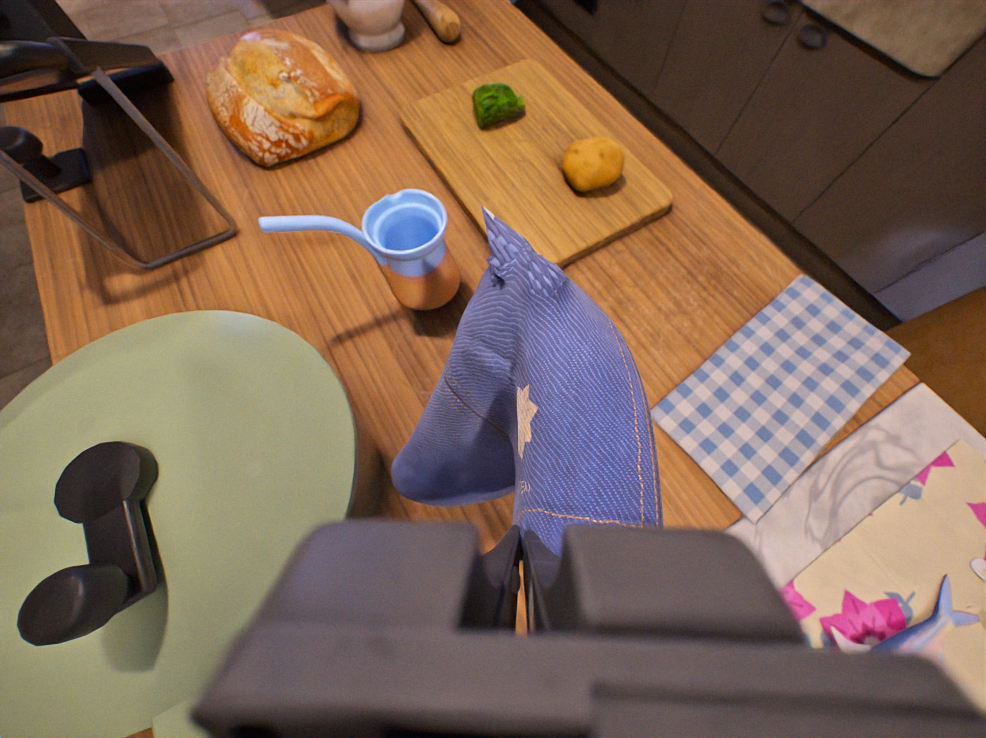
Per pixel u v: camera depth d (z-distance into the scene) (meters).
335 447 0.227
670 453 0.370
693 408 0.384
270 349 0.247
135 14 2.211
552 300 0.133
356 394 0.392
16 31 0.302
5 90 0.328
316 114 0.478
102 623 0.158
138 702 0.180
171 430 0.217
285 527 0.204
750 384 0.395
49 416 0.221
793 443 0.372
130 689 0.180
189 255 0.458
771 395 0.390
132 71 0.554
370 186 0.501
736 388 0.393
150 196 0.493
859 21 1.006
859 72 1.081
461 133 0.512
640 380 0.140
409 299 0.394
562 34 2.063
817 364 0.404
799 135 1.281
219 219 0.479
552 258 0.434
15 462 0.211
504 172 0.485
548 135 0.511
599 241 0.449
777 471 0.362
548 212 0.460
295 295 0.437
